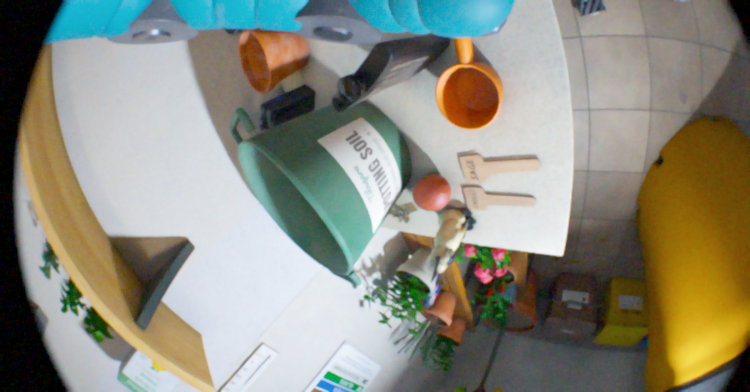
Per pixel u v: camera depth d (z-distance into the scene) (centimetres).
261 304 44.9
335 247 40.7
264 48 26.3
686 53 24.6
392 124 35.0
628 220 84.3
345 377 63.7
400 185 36.6
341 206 25.0
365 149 29.4
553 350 121.2
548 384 101.5
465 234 39.9
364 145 29.6
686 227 32.3
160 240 27.8
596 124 74.8
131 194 22.8
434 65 25.9
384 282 79.6
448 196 34.0
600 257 108.2
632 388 56.5
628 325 74.2
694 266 23.7
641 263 87.3
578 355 106.4
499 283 84.2
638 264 89.2
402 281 79.5
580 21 53.8
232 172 40.4
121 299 13.6
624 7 36.6
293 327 51.2
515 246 36.7
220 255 38.2
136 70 19.8
